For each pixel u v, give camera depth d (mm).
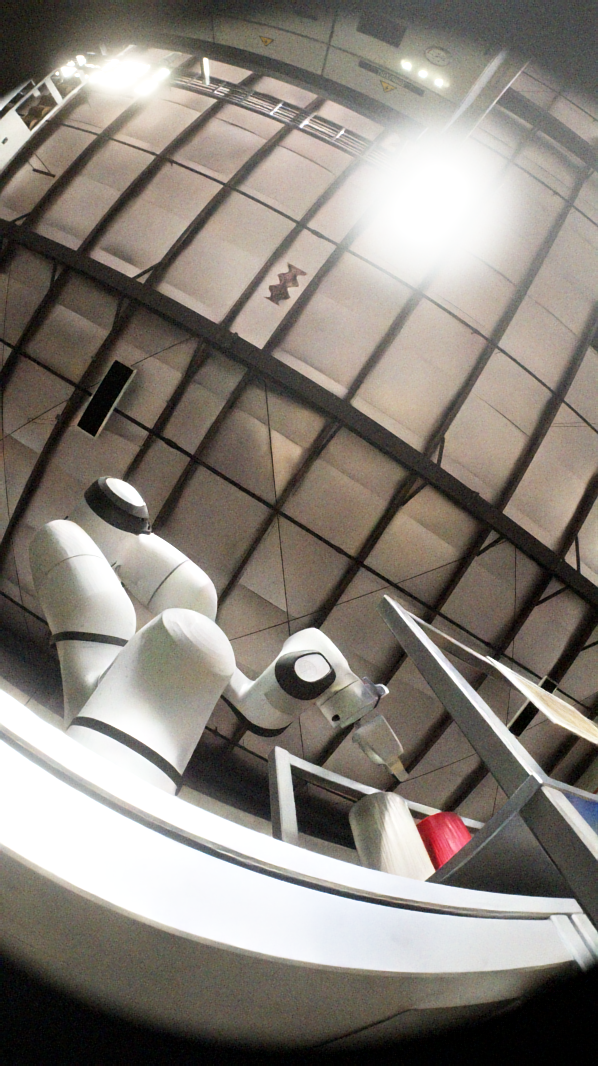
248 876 115
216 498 7894
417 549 7952
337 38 1023
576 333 7555
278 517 7988
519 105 6387
